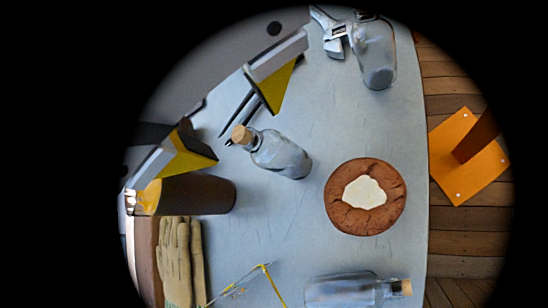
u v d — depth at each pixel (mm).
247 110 271
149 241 354
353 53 198
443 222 952
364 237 185
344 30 196
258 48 59
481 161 872
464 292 708
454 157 935
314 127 219
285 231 226
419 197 167
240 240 257
